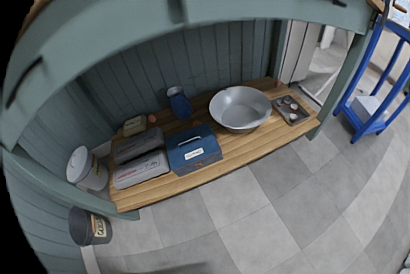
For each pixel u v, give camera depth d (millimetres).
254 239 528
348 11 202
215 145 540
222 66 811
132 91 614
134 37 106
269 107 663
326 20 206
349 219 545
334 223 546
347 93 847
